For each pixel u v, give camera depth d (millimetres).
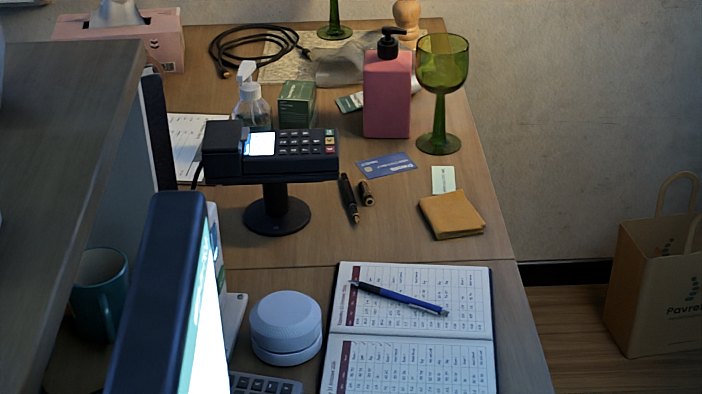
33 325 664
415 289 1197
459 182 1424
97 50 1044
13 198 799
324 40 1850
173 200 651
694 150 2164
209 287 660
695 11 1965
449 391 1044
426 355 1092
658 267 1993
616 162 2174
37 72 1001
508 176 2184
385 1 1926
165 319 547
